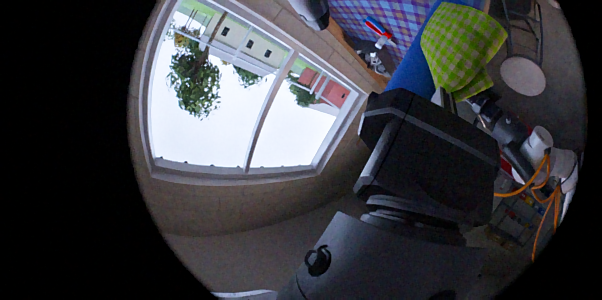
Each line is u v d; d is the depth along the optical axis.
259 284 0.345
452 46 0.121
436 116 0.077
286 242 1.069
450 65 0.125
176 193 0.228
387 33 0.516
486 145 0.068
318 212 1.873
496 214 1.302
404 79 0.220
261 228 1.040
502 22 0.553
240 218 0.756
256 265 0.551
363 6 0.424
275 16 0.450
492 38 0.083
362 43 0.718
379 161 0.060
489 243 1.098
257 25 0.455
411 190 0.051
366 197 0.077
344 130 1.402
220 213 0.564
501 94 1.314
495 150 0.066
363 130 0.101
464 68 0.114
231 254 0.466
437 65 0.142
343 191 2.461
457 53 0.116
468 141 0.068
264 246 0.840
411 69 0.217
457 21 0.111
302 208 1.559
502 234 0.869
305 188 1.361
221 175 0.593
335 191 2.125
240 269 0.377
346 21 0.605
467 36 0.103
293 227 1.348
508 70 0.447
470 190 0.051
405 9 0.335
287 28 0.527
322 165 1.442
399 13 0.368
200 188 0.410
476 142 0.068
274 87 0.709
